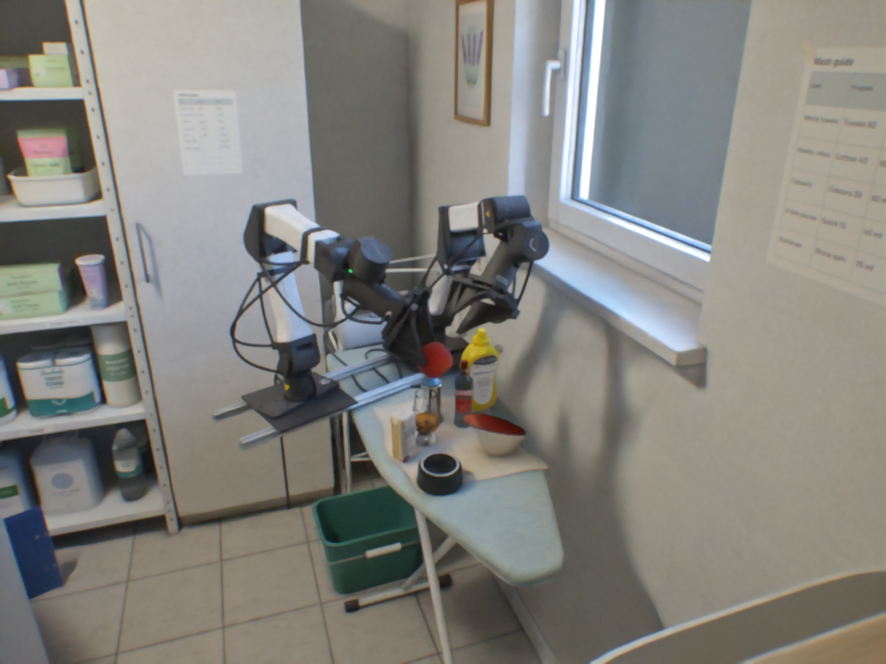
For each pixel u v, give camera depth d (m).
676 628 0.635
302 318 1.314
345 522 2.244
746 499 1.039
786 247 0.904
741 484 1.045
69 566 2.217
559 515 1.704
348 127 2.521
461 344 1.743
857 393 0.826
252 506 2.484
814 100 0.834
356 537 2.276
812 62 0.830
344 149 2.546
